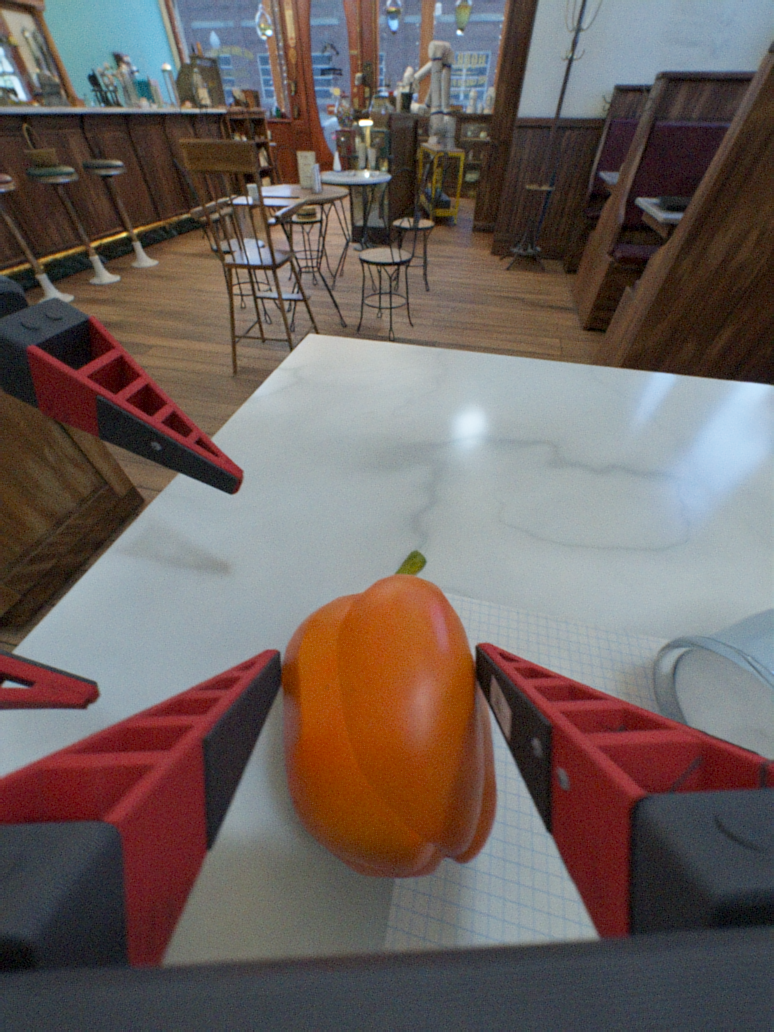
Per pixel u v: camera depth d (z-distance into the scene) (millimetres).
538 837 134
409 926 119
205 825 68
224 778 74
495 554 220
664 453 286
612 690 168
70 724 157
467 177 6673
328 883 125
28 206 3036
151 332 2584
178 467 140
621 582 207
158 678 170
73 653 177
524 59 3719
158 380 2130
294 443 291
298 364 380
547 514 242
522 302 3060
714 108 2073
